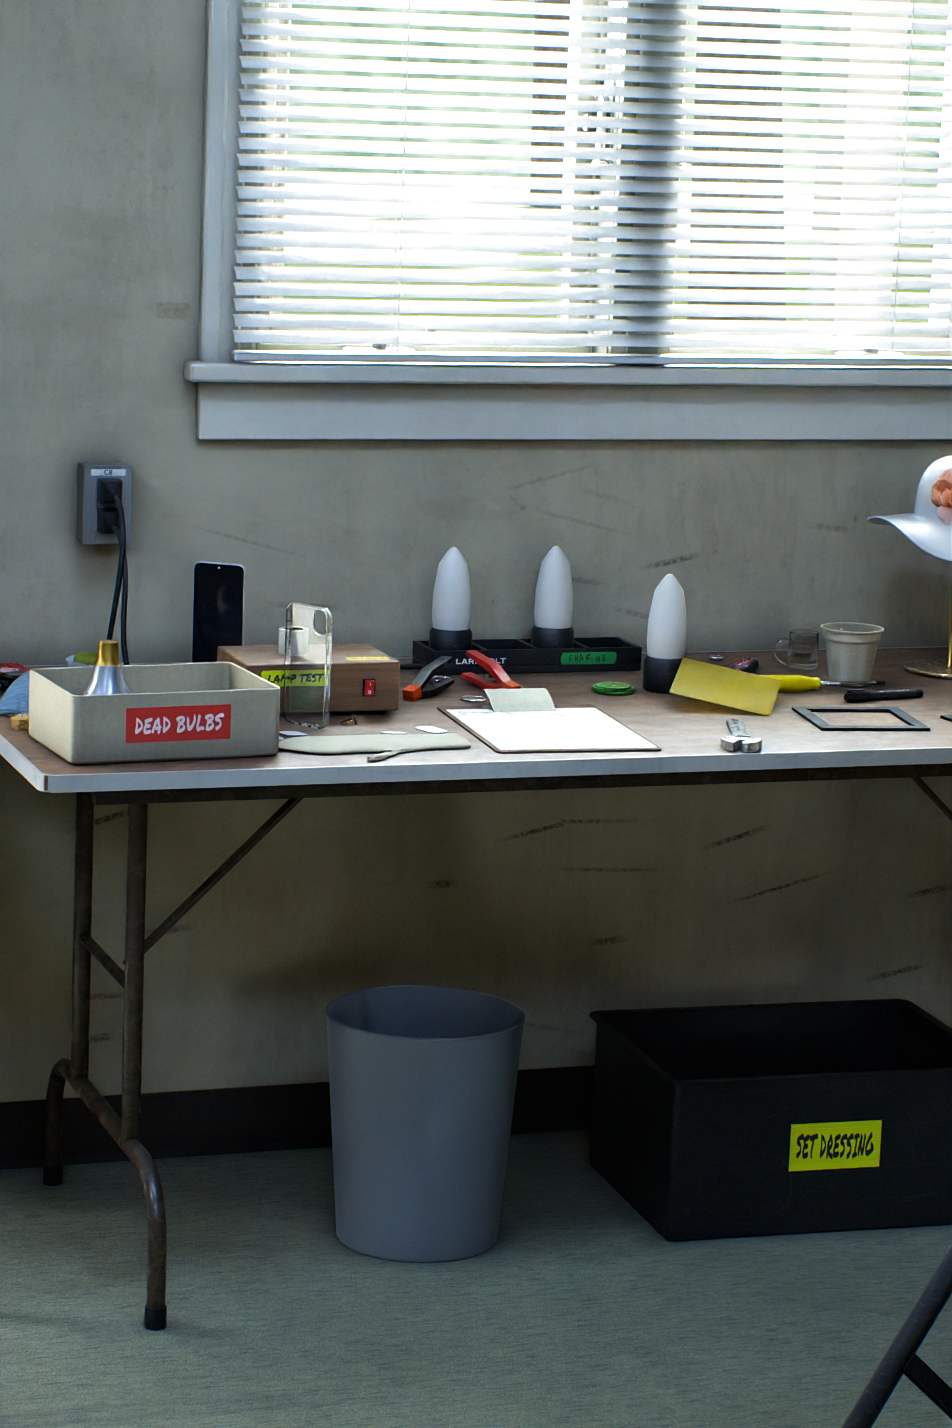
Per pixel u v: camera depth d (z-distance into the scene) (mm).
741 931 5650
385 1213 4962
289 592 5295
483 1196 4991
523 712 4944
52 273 5088
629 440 5431
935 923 5764
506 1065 4965
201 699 4537
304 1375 4541
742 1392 4543
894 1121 5166
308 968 5417
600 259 5324
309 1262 4958
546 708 4964
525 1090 5573
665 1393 4529
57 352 5112
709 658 5455
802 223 5411
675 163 5359
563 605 5299
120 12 5052
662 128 5305
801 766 4765
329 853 5393
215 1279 4876
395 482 5318
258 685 4651
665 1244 5092
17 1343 4612
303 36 5097
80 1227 5065
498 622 5415
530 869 5509
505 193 5259
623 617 5482
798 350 5555
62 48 5034
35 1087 5307
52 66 5034
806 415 5503
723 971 5652
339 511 5298
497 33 5212
